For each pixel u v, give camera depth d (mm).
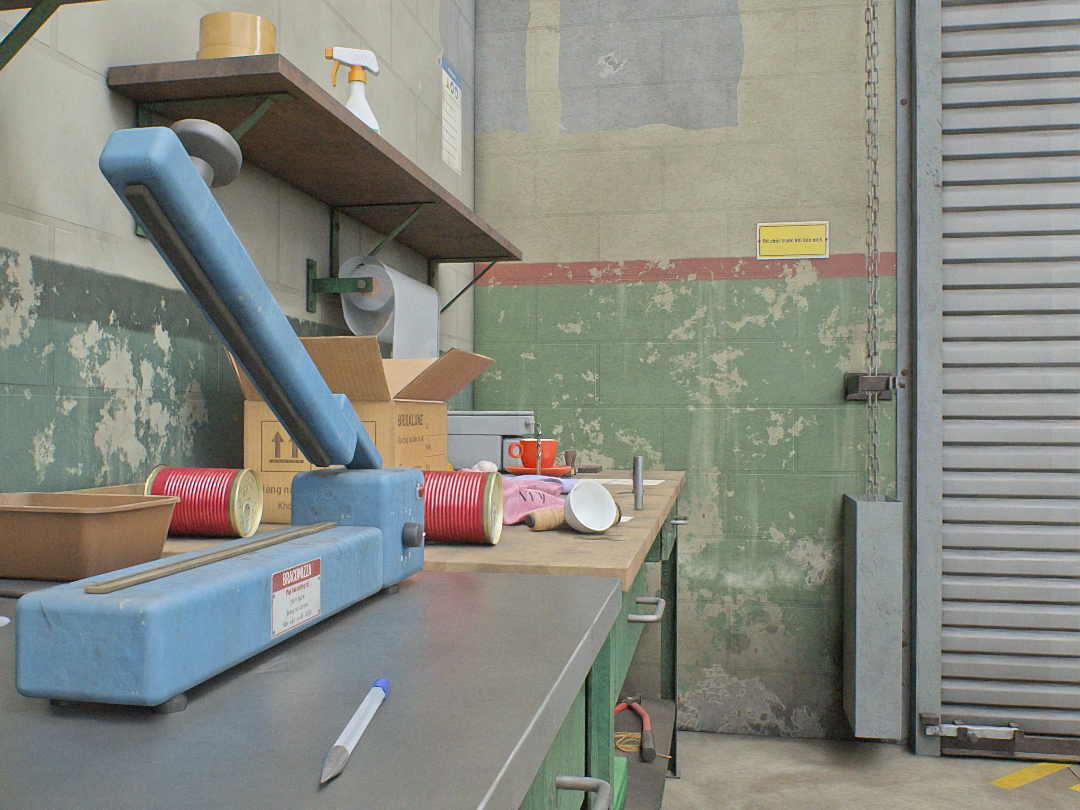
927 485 2753
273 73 1192
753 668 2927
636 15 3003
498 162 3086
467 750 441
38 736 456
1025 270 2730
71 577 865
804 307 2903
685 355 2970
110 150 517
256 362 649
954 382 2766
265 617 582
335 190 1821
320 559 662
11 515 868
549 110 3055
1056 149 2715
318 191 1830
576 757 779
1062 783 2532
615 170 3014
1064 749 2701
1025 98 2731
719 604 2948
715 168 2955
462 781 404
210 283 588
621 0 3012
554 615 740
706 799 2438
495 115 3089
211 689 537
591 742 855
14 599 791
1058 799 2425
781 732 2911
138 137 519
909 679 2833
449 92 2815
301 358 684
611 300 3015
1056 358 2713
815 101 2898
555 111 3051
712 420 2954
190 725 474
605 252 3019
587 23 3032
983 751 2731
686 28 2973
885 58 2860
